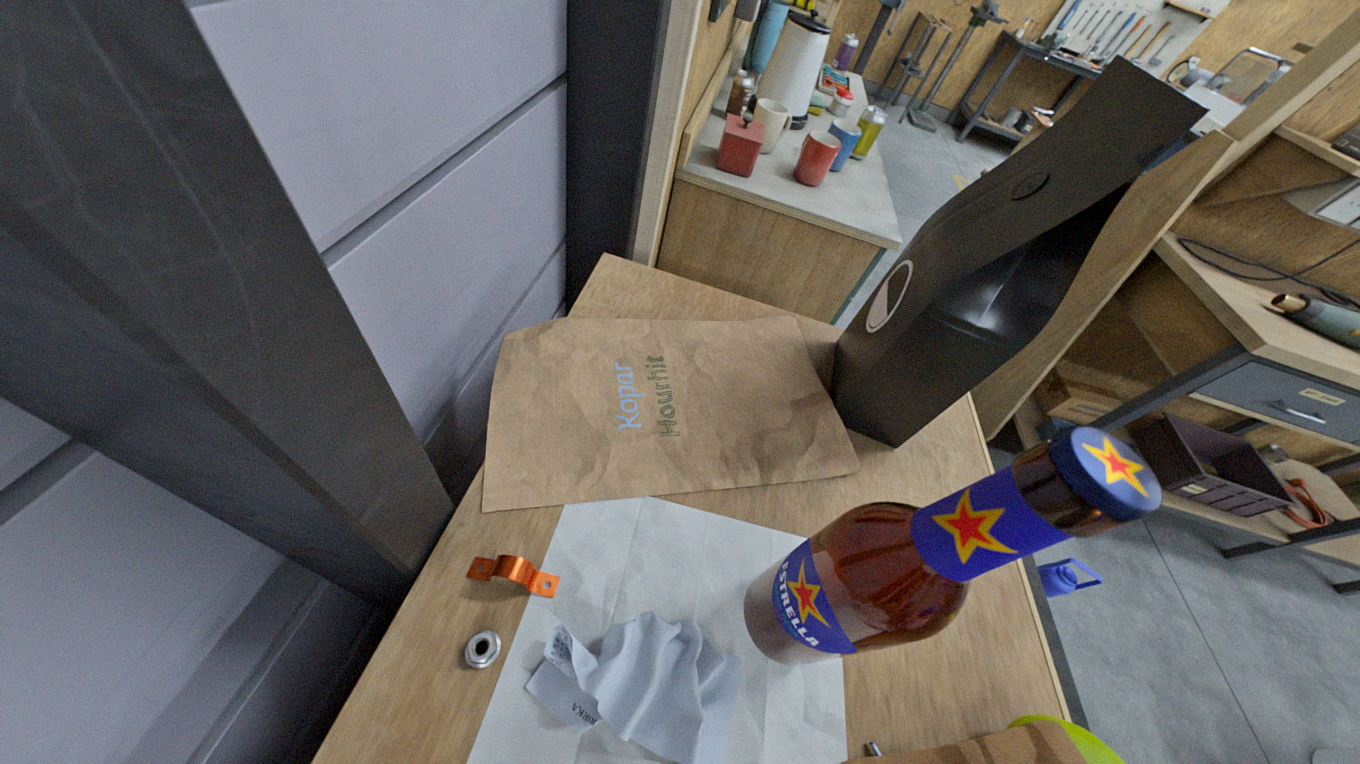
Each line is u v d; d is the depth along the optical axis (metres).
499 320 0.507
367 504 0.188
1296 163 1.125
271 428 0.129
